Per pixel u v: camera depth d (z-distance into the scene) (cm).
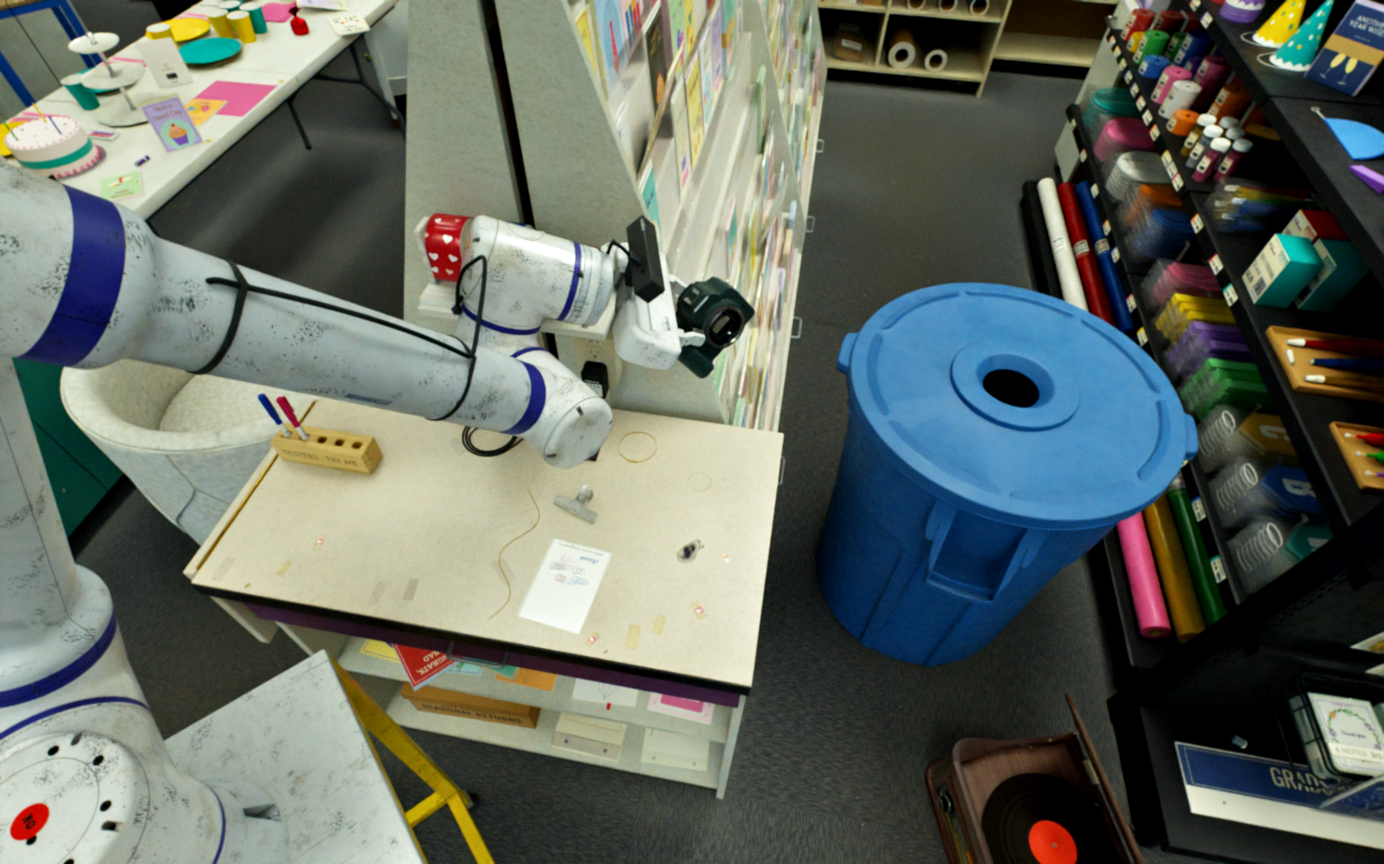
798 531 227.0
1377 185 155.3
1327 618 137.7
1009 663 200.5
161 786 68.6
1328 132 171.8
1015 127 396.2
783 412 259.1
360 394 61.0
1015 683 196.9
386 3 308.5
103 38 227.3
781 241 223.8
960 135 389.6
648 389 133.7
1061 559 147.1
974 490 132.9
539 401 78.1
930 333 160.2
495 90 94.1
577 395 80.9
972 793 163.2
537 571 113.5
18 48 331.0
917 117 401.8
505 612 109.0
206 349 49.3
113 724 71.2
